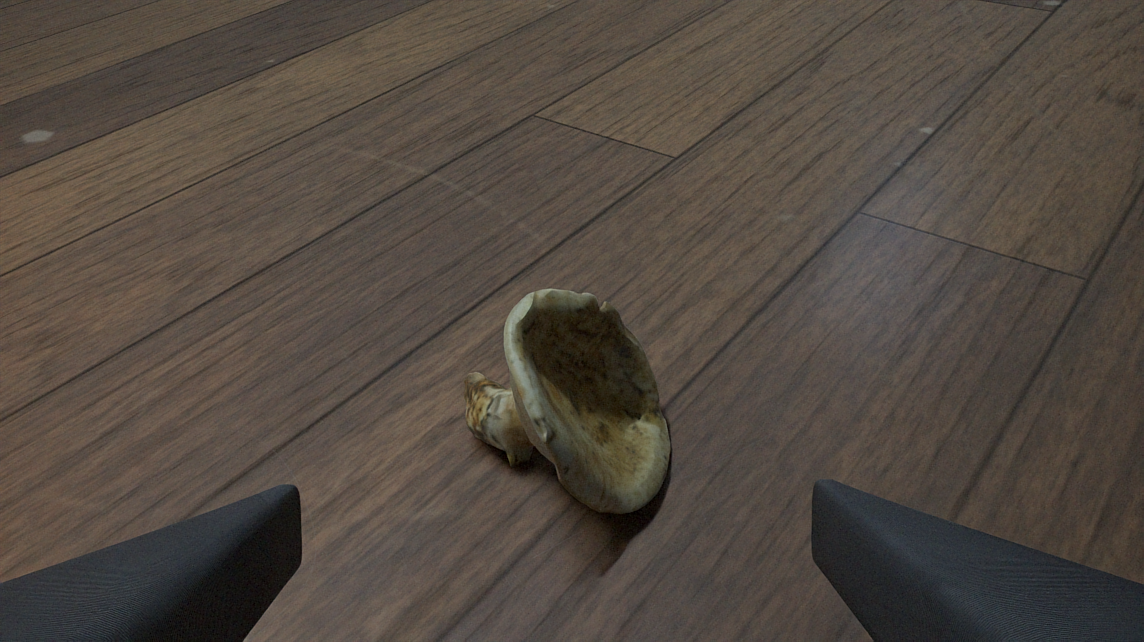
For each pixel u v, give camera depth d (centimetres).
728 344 29.7
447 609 22.2
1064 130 40.2
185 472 26.4
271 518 13.2
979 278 31.8
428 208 37.7
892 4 53.9
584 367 25.3
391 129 44.0
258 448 27.0
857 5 54.1
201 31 56.6
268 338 31.3
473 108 45.4
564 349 24.6
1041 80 44.4
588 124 43.3
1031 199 35.8
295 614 22.3
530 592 22.5
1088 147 38.8
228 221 37.8
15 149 44.3
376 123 44.6
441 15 56.7
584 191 38.2
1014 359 28.4
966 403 26.9
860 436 26.1
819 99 44.1
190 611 10.3
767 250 33.9
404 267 34.3
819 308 31.0
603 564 23.0
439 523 24.4
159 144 44.0
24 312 33.3
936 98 43.5
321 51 52.8
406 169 40.6
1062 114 41.4
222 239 36.6
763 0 55.7
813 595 22.0
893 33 50.3
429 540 23.9
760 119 42.7
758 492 24.6
